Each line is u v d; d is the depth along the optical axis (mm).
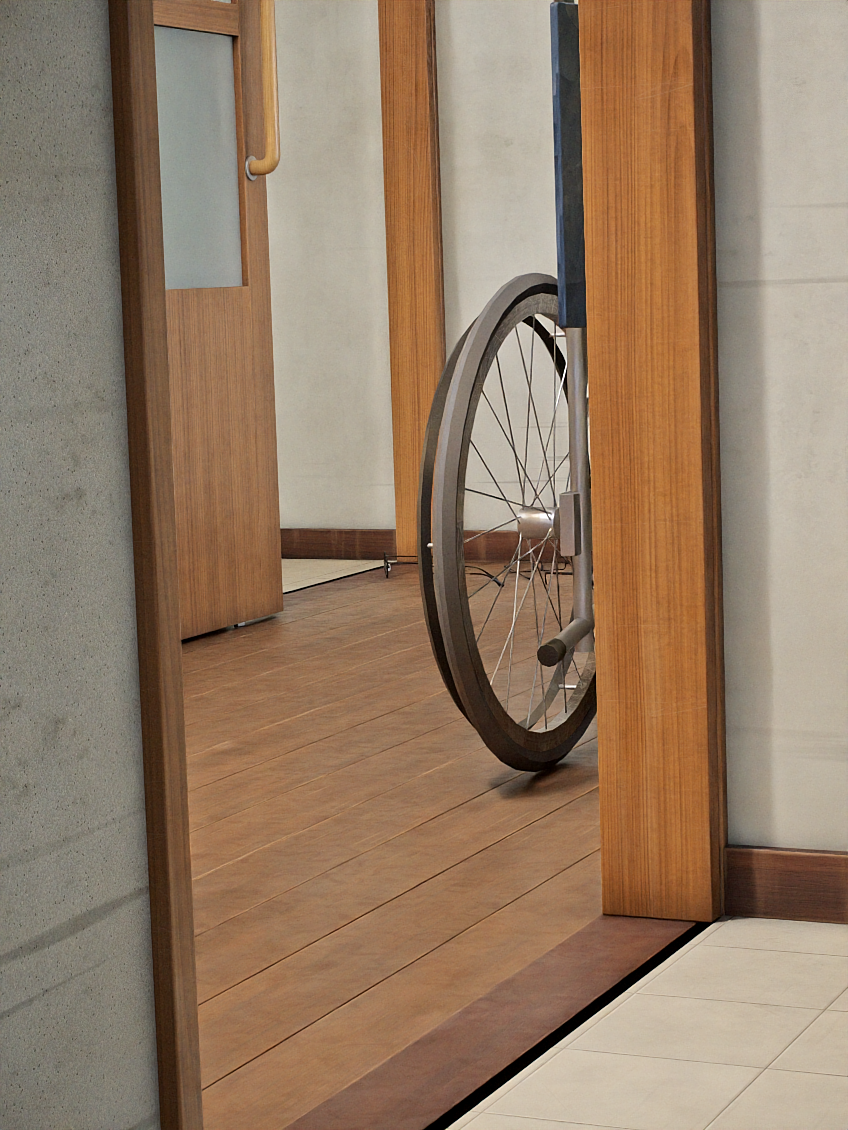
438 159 5419
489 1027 2107
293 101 5550
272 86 4522
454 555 2893
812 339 2356
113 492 1460
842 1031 2062
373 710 3659
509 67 5337
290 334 5619
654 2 2332
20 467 1374
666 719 2409
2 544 1360
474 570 5329
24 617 1380
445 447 2894
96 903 1451
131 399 1469
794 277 2356
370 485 5582
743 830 2439
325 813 2970
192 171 4411
